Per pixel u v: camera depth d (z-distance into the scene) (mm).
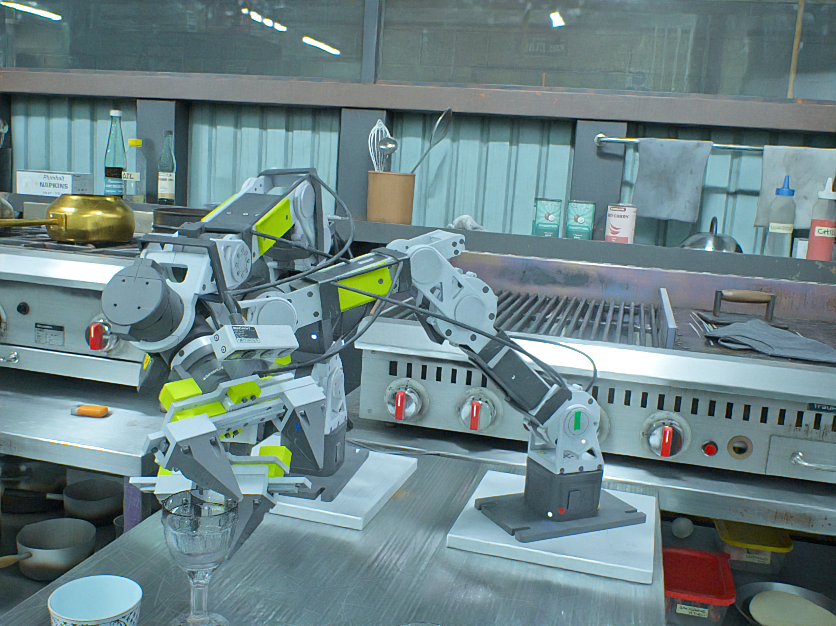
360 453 1321
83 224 1938
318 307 928
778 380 1303
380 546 1061
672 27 4475
